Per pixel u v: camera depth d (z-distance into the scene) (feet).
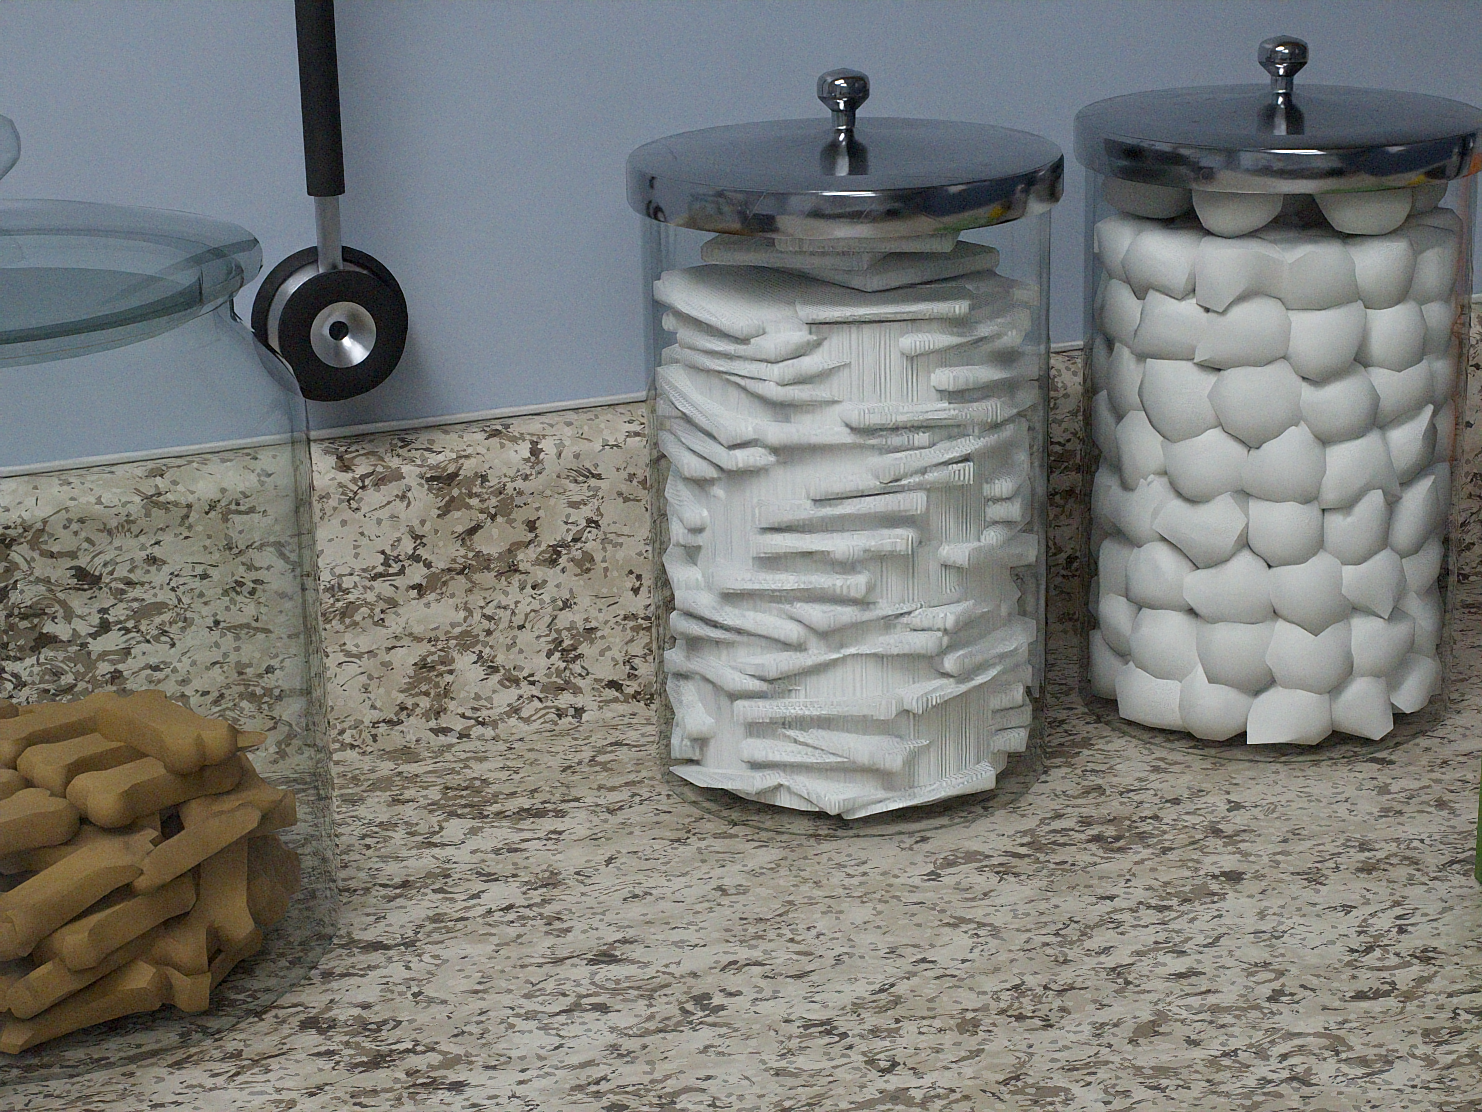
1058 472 3.139
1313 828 2.658
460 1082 2.226
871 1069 2.231
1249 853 2.608
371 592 2.887
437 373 2.925
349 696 2.909
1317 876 2.556
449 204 2.881
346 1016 2.338
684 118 2.947
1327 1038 2.261
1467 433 3.325
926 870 2.589
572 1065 2.249
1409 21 3.229
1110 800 2.734
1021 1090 2.193
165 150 2.763
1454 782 2.755
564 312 2.957
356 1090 2.217
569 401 2.974
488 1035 2.300
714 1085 2.212
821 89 2.618
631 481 2.957
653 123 2.936
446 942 2.468
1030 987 2.360
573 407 2.975
